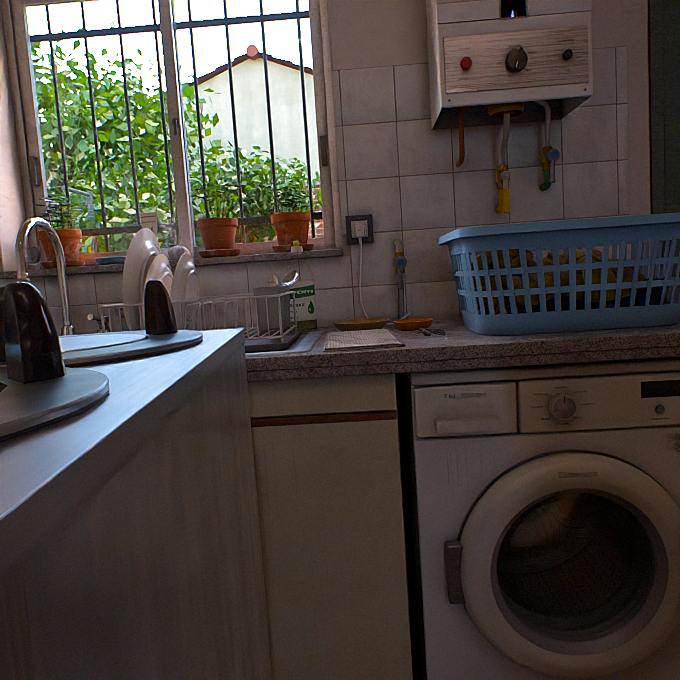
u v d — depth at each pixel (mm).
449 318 1712
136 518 362
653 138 1636
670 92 1629
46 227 1552
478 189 1672
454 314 1710
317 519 1191
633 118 1637
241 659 725
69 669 257
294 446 1178
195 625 497
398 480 1176
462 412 1160
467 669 1218
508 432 1162
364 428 1168
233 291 1731
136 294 1296
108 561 311
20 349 451
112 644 309
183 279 1317
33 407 354
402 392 1502
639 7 1607
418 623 1419
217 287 1732
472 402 1157
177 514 463
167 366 573
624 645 1155
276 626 1218
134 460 366
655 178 1646
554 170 1557
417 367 1129
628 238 1169
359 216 1663
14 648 214
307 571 1203
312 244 1754
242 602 766
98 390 406
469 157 1664
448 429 1139
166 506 433
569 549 1607
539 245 1178
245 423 927
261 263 1719
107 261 1742
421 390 1159
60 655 250
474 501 1184
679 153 1645
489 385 1153
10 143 1833
